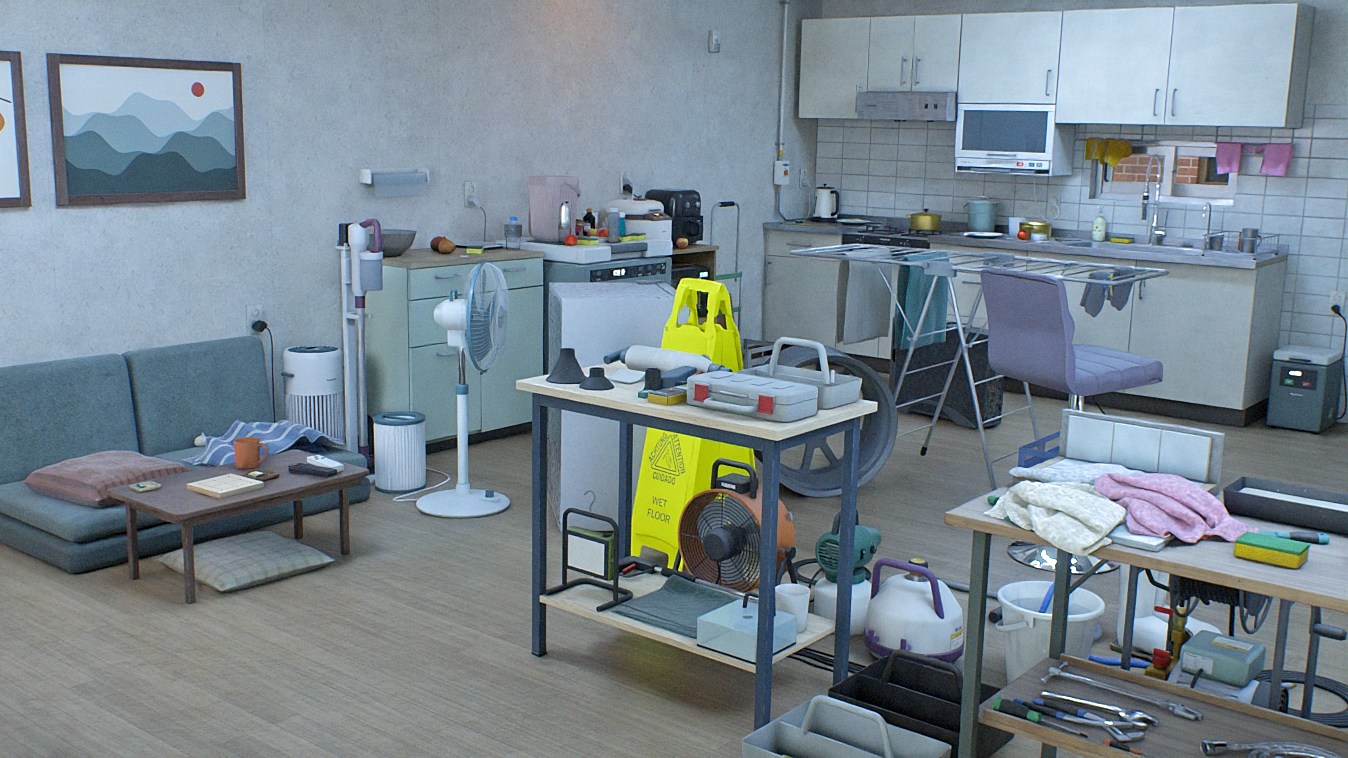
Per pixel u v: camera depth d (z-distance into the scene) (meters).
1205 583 3.143
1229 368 6.749
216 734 3.225
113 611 3.997
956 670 3.213
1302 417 6.700
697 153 7.772
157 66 5.088
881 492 5.467
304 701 3.416
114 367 4.976
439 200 6.301
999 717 2.735
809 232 8.207
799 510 5.189
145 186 5.129
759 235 8.370
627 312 4.690
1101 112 7.210
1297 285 7.009
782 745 3.123
